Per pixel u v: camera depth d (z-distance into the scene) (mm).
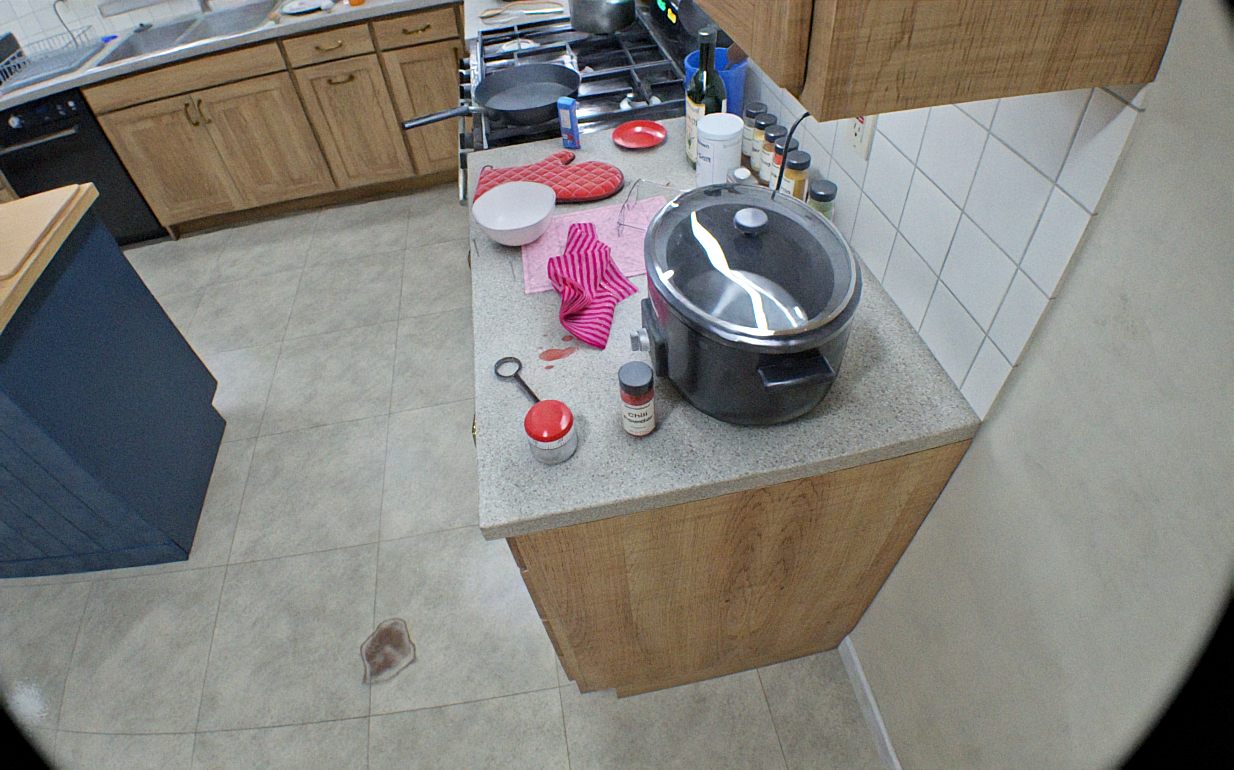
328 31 2400
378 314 2391
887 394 794
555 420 743
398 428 1975
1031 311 628
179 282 2694
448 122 2750
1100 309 541
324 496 1813
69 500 1428
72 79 2295
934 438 751
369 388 2114
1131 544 529
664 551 837
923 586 962
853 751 1207
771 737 1251
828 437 757
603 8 1720
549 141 1383
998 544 751
